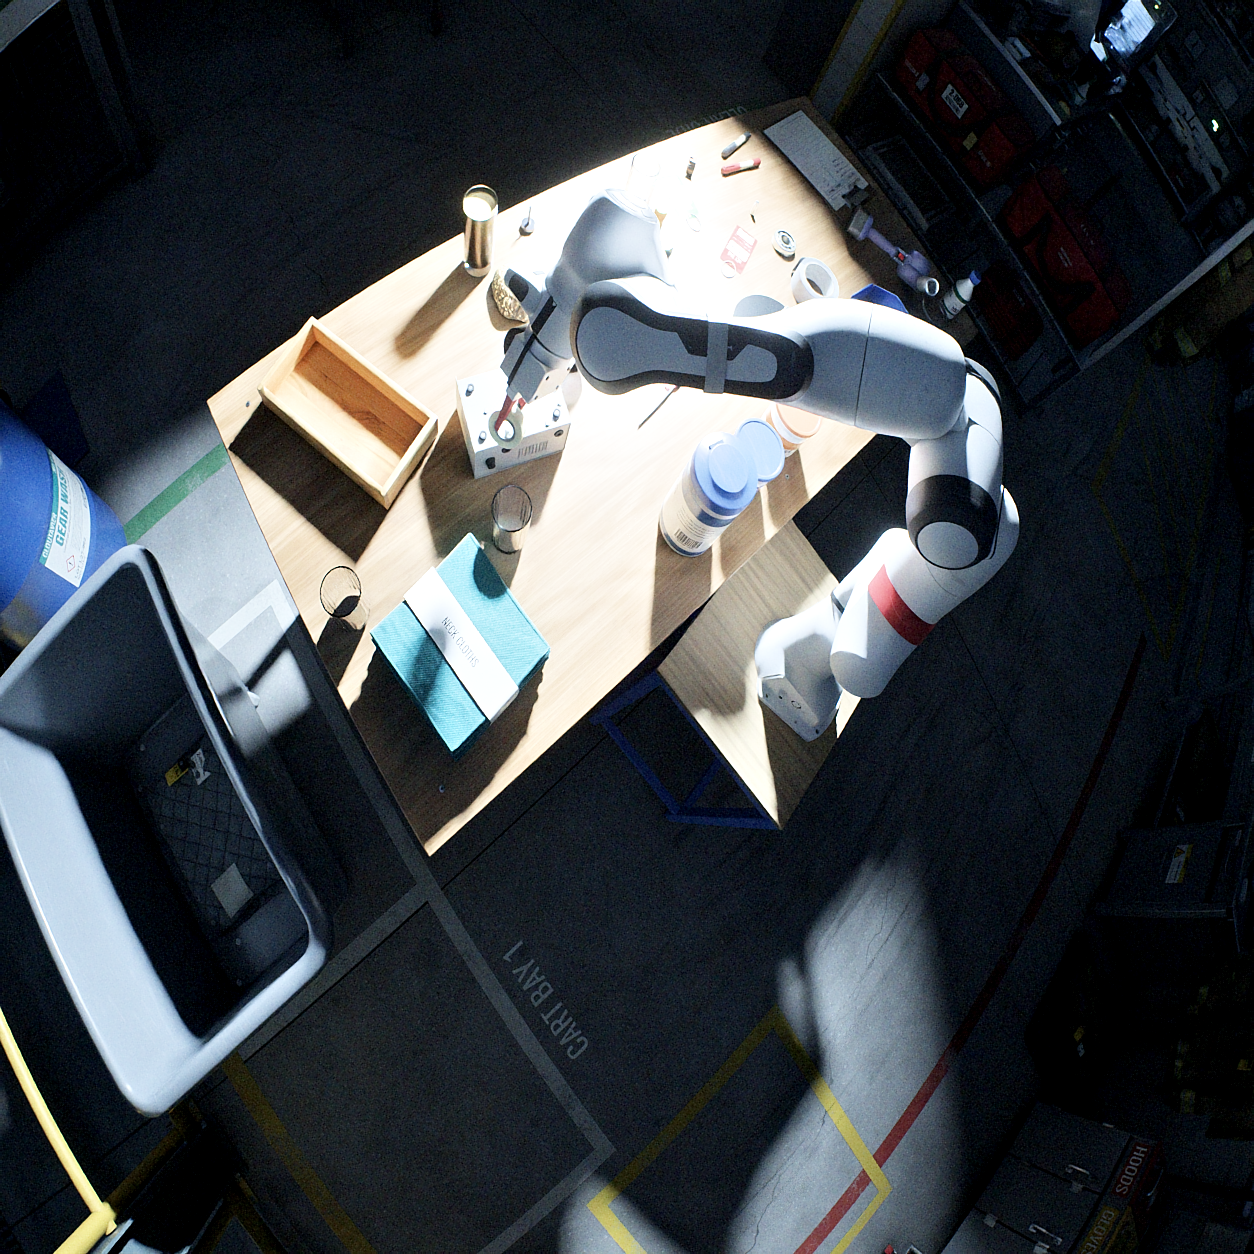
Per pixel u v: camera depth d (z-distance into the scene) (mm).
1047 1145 1638
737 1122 1684
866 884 1942
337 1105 1449
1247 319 4275
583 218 611
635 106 2455
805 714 1150
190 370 1764
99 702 1154
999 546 602
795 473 1159
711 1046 1720
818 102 2614
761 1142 1684
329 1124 1430
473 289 1083
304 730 1648
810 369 530
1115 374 3095
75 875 957
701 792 1740
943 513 534
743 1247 1592
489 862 1697
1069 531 2583
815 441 1188
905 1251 1563
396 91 2191
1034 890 2111
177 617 990
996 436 545
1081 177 3762
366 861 1618
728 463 891
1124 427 2985
